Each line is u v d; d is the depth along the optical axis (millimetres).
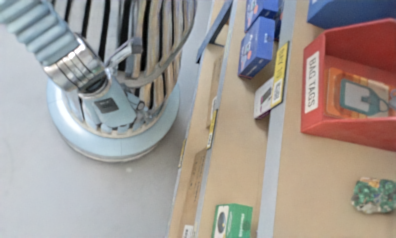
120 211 1316
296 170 510
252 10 995
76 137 1125
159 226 1340
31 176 1266
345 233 504
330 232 498
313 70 528
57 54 448
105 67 547
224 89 966
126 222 1311
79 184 1303
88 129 1108
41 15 407
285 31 610
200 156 1205
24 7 391
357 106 555
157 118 1181
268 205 503
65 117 1126
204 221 848
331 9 551
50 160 1298
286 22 616
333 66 579
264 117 977
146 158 1399
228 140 926
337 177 526
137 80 720
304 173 513
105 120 638
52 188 1274
